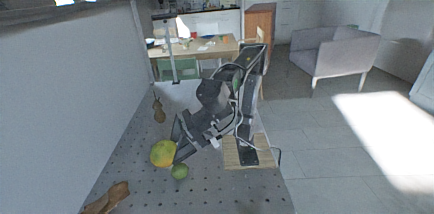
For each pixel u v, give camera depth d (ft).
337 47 7.267
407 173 4.986
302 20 14.343
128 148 3.160
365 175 5.023
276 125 7.032
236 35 15.023
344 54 7.422
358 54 7.471
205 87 1.512
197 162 2.780
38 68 1.917
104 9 3.190
